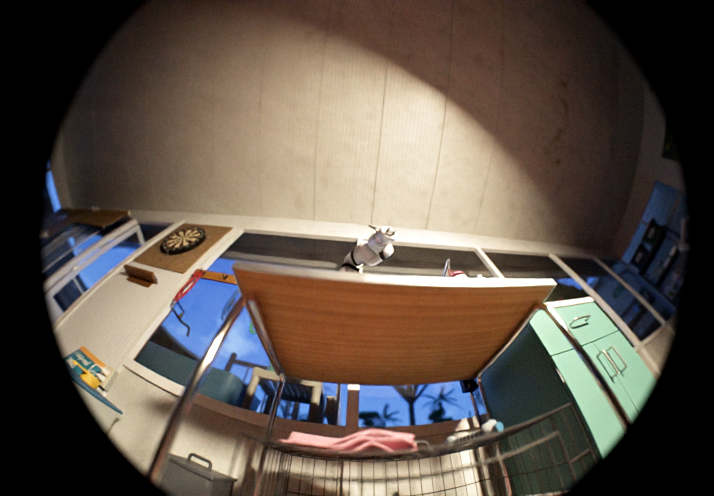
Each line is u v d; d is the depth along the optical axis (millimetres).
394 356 573
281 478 148
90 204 1907
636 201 1758
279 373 622
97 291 752
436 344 545
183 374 679
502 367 628
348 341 530
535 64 1372
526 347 537
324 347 549
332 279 414
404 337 521
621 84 1184
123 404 358
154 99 1447
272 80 1543
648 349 608
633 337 754
